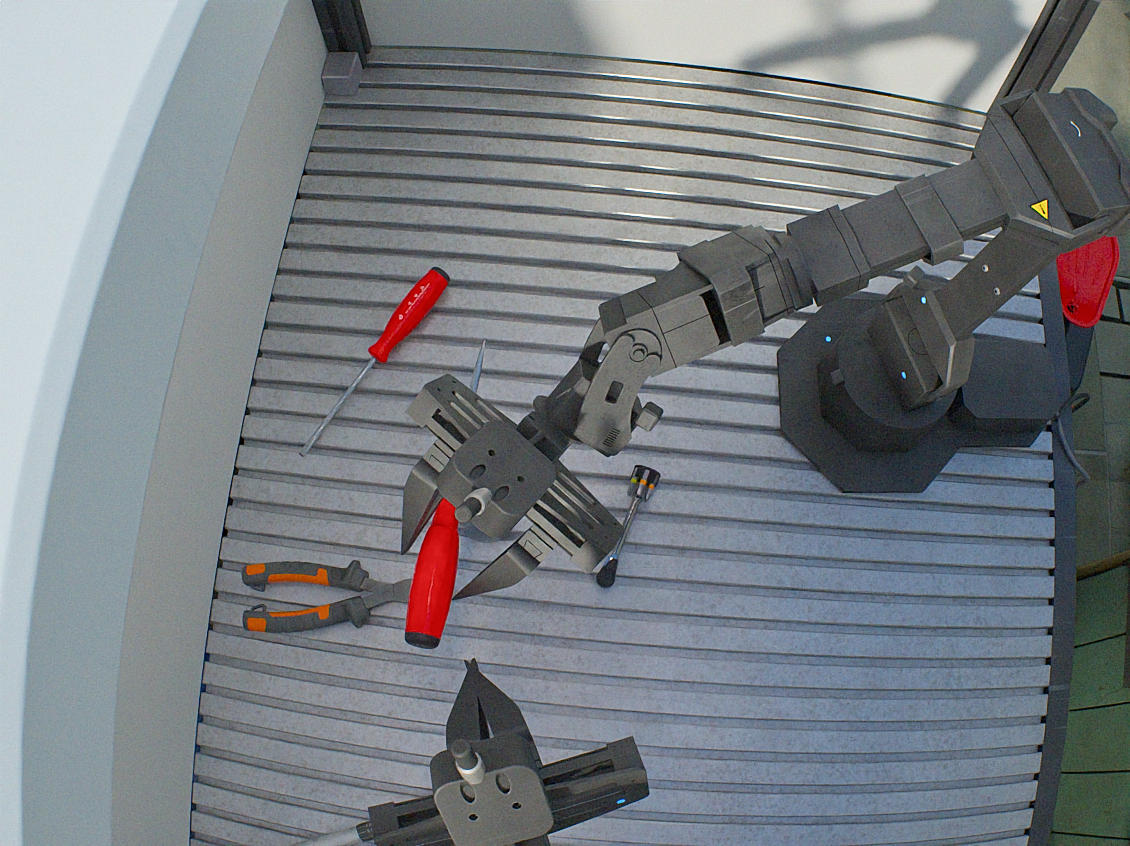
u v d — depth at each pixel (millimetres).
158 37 56
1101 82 2209
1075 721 1076
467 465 471
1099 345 1933
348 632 839
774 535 869
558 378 927
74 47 56
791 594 863
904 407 818
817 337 925
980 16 876
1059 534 868
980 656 827
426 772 796
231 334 854
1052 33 819
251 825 777
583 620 844
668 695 821
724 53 1021
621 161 1003
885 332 811
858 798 784
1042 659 834
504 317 955
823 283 513
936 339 743
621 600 850
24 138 54
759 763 799
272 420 906
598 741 807
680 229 975
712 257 530
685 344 526
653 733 809
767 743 805
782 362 916
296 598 848
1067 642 830
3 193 52
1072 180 492
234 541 865
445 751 395
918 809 778
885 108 1034
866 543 866
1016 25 873
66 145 53
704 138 1014
